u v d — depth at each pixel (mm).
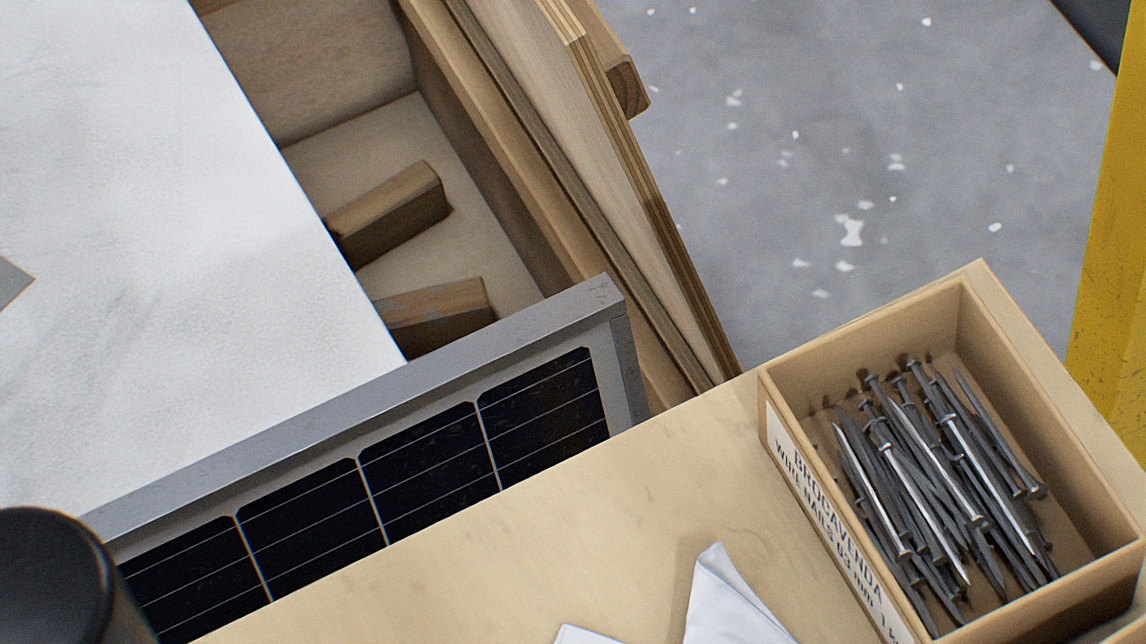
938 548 789
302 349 1398
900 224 1843
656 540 821
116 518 1086
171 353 1399
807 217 1849
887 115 1912
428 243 1772
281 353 1397
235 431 1364
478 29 1581
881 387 854
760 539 820
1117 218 1196
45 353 1401
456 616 804
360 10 1757
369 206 1732
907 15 1979
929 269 1815
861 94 1926
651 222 1119
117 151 1497
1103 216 1211
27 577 595
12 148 1501
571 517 827
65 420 1371
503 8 1233
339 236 1726
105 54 1549
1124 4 1977
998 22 1972
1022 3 1984
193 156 1493
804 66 1946
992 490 795
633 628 800
